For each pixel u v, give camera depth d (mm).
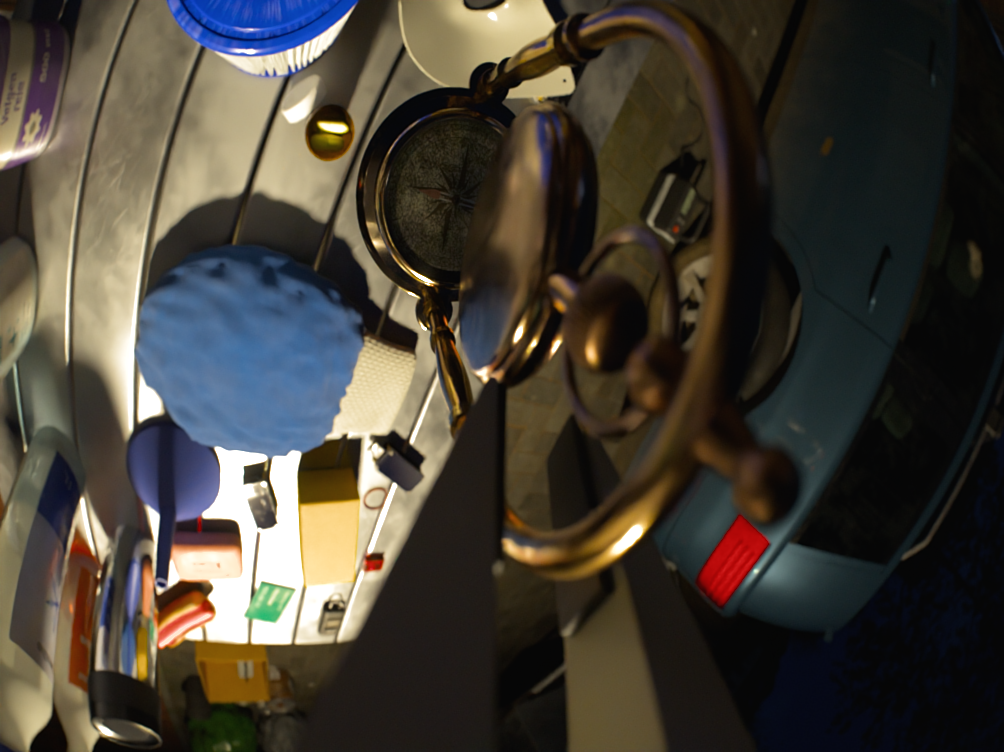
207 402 265
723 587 1244
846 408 969
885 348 882
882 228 888
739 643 3139
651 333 1590
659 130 1285
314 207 280
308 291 276
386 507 471
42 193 134
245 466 346
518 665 3242
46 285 163
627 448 1629
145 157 186
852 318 972
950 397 752
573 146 54
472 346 76
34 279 149
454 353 110
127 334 230
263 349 265
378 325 360
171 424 280
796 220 1137
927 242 769
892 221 858
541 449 1794
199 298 226
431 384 424
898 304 850
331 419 342
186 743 1586
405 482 445
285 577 439
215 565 343
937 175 706
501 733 2158
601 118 366
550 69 72
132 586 244
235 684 1338
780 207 1196
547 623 2989
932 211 740
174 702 1363
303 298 273
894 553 875
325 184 277
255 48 115
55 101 107
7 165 81
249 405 286
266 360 271
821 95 1051
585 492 55
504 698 3683
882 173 872
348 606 529
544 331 58
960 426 734
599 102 356
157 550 228
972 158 633
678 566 1453
